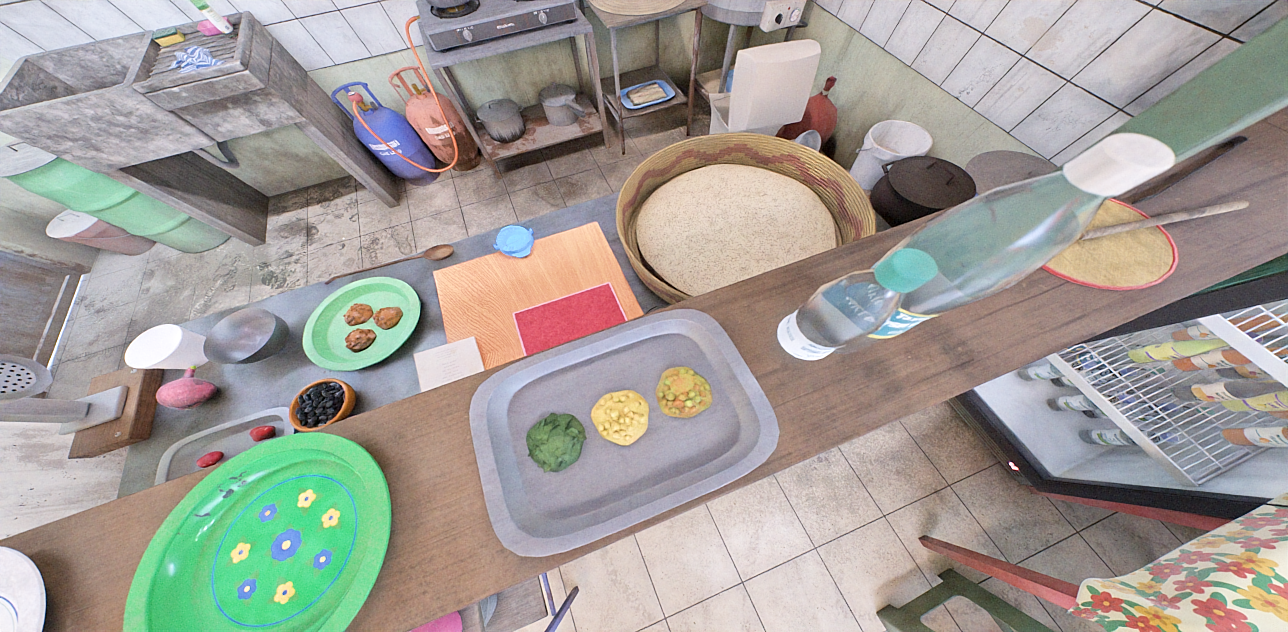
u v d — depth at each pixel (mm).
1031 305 419
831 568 1186
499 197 2048
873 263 455
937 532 1219
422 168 1983
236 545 336
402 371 687
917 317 277
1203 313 696
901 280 207
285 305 769
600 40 2008
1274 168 499
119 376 675
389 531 320
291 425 623
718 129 1674
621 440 358
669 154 821
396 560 328
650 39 2103
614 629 1137
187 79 1225
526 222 849
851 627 1115
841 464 1329
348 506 348
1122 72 985
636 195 822
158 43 1367
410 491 355
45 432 1236
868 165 1513
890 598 1143
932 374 386
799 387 386
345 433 384
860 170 1565
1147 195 487
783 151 819
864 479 1303
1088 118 1078
